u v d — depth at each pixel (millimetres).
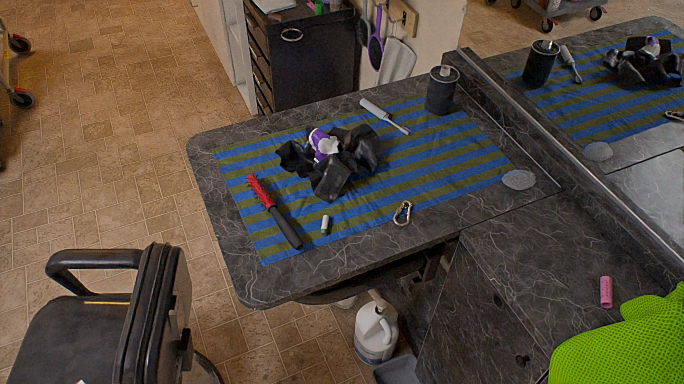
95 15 3475
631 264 1055
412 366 1826
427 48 1673
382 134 1309
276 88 2087
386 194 1167
